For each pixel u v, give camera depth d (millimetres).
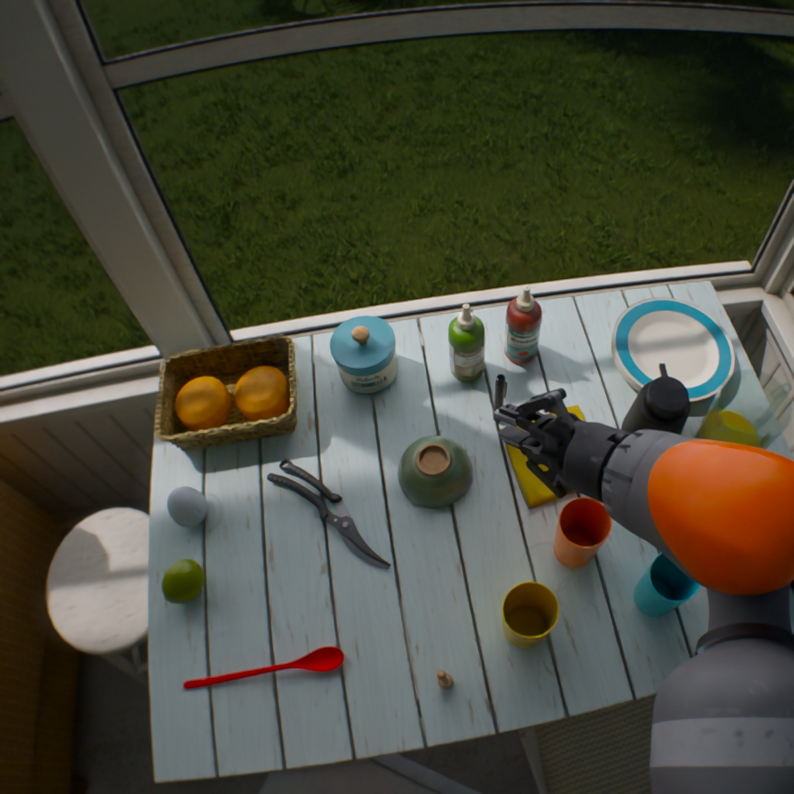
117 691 1399
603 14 771
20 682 1061
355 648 837
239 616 845
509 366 1092
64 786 1148
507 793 1368
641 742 994
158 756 732
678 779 386
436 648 846
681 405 909
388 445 1001
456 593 888
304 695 798
